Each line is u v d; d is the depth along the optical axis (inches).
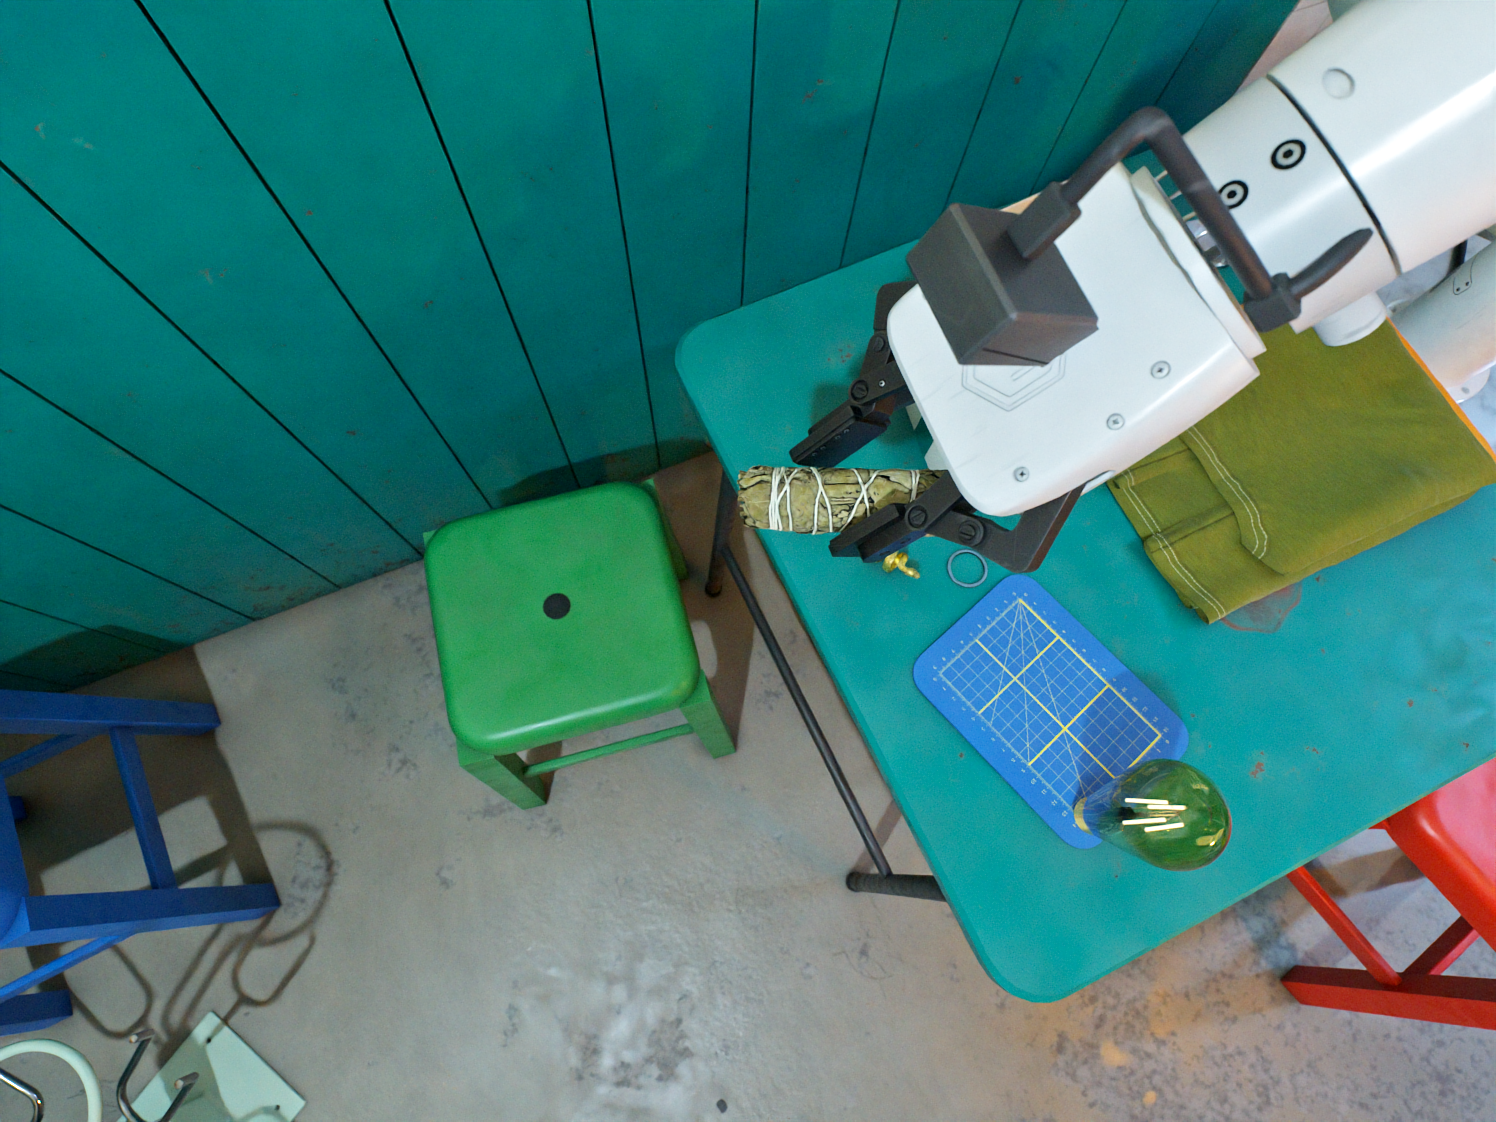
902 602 23.96
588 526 36.08
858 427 13.74
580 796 49.22
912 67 31.98
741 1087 44.21
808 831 48.67
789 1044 44.92
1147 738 22.61
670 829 48.63
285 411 35.49
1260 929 47.09
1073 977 20.67
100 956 46.07
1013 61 33.94
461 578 35.18
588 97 27.37
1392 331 25.59
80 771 49.44
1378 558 24.56
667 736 42.44
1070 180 8.23
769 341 26.93
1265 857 21.68
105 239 25.07
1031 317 8.43
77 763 49.59
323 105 24.03
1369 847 48.65
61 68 20.52
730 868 47.93
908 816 22.09
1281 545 23.89
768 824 48.78
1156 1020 45.48
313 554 47.72
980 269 8.50
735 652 52.28
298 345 32.28
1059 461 10.67
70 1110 43.57
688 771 49.77
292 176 25.67
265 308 29.96
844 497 13.96
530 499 52.51
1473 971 46.46
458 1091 44.03
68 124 21.74
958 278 8.76
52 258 24.94
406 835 48.38
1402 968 46.47
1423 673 23.39
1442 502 24.05
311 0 21.39
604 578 35.32
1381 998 39.54
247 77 22.48
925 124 35.28
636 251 35.22
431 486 46.11
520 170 28.95
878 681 23.16
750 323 27.16
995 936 20.97
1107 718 22.78
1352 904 47.59
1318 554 23.76
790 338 26.98
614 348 41.09
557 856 48.07
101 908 35.29
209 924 42.90
